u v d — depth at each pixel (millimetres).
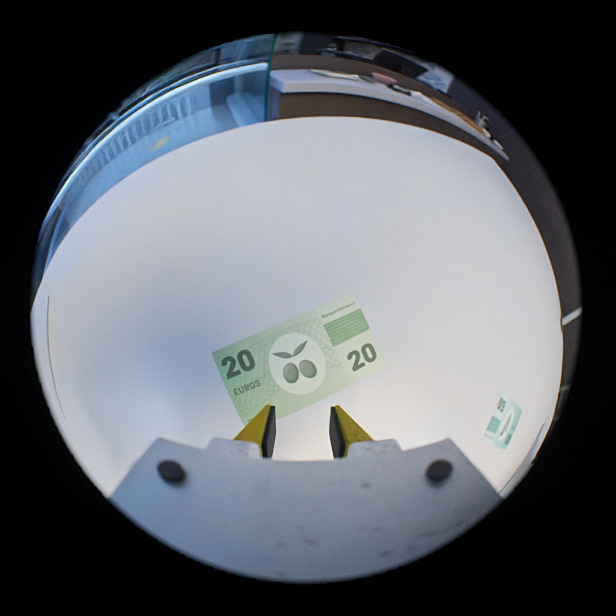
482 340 206
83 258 174
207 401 163
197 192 212
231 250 198
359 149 260
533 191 523
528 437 173
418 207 241
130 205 200
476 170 324
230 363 173
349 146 259
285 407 169
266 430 73
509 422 182
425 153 290
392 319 198
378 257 213
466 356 199
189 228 199
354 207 226
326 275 202
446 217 246
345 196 229
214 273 191
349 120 287
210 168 223
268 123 260
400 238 223
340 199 227
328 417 171
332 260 206
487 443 172
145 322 171
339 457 65
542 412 193
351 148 258
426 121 495
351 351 186
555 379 227
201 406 161
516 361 208
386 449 51
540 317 244
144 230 194
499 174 382
